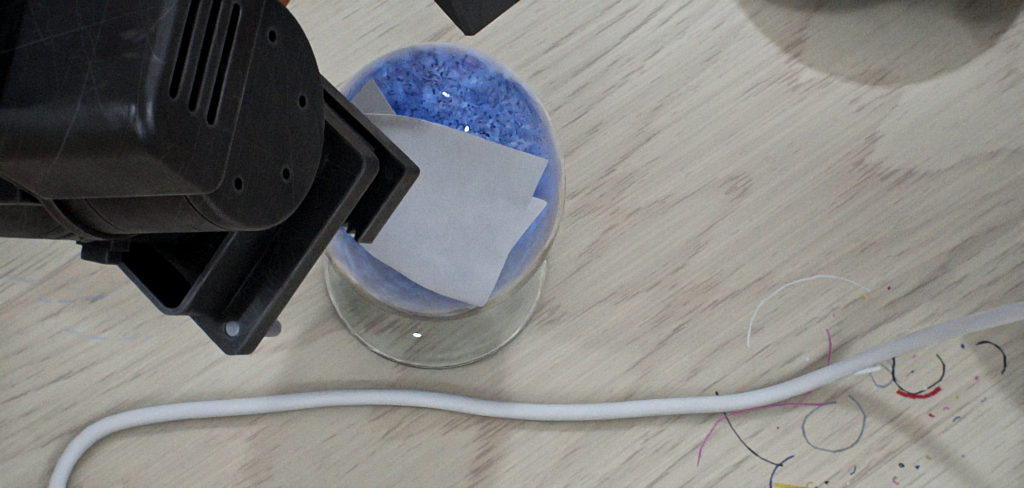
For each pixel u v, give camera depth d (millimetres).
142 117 512
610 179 885
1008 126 897
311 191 642
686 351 864
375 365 858
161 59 516
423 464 847
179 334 860
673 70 900
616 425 854
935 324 871
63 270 866
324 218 640
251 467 845
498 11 588
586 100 895
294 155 570
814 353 865
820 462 852
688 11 908
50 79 527
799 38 906
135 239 638
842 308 871
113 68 519
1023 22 911
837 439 855
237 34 538
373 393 849
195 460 845
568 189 883
